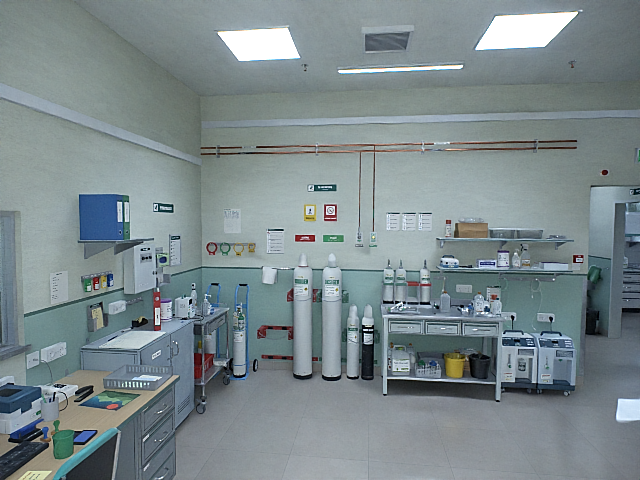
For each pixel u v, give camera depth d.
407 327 4.053
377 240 4.675
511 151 4.441
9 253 2.351
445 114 4.510
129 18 3.000
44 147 2.527
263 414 3.762
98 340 3.022
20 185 2.355
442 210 4.565
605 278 6.451
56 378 2.645
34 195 2.455
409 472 2.897
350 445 3.246
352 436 3.382
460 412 3.817
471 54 3.617
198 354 4.199
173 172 4.211
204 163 4.894
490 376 4.189
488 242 4.519
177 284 4.327
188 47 3.499
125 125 3.369
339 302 4.550
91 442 1.756
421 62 3.806
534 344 4.190
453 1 2.750
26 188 2.396
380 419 3.676
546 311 4.476
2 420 1.964
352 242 4.712
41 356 2.518
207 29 3.169
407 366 4.205
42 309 2.525
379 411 3.832
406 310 4.327
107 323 3.076
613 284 6.273
